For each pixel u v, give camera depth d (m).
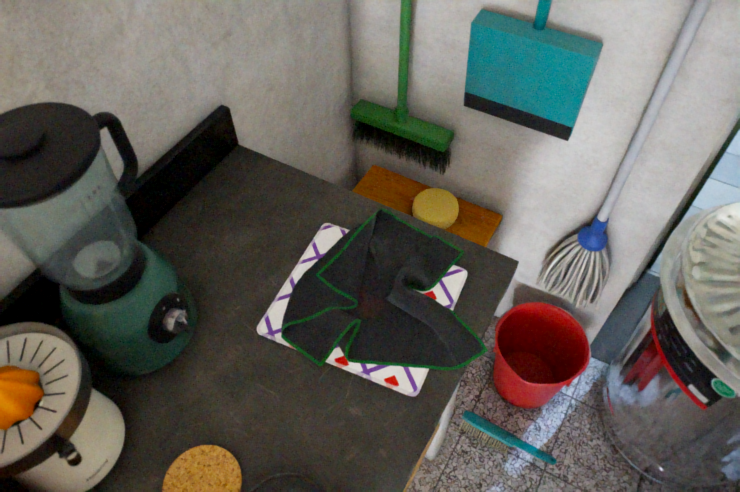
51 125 0.564
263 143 1.201
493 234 1.465
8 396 0.568
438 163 1.500
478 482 1.543
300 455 0.719
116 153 0.856
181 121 0.953
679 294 1.148
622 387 1.480
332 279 0.880
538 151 1.300
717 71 0.967
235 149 1.077
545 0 0.991
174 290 0.753
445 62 1.258
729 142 1.496
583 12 1.019
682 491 1.515
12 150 0.523
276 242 0.935
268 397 0.768
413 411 0.753
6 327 0.633
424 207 1.445
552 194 1.371
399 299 0.825
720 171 2.276
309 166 1.432
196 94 0.959
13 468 0.548
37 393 0.594
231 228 0.955
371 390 0.773
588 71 1.016
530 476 1.550
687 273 1.142
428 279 0.875
